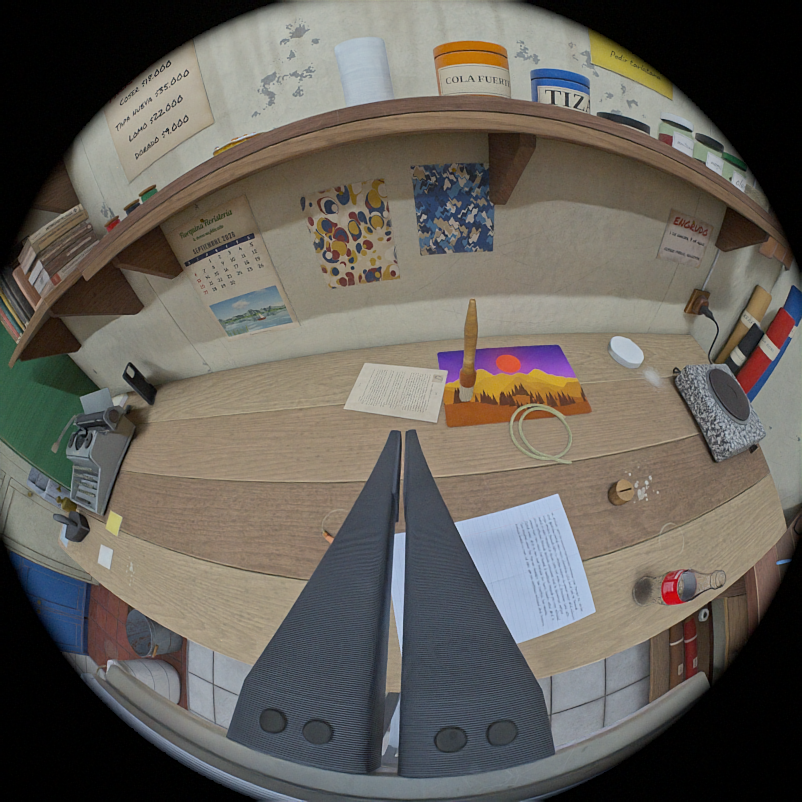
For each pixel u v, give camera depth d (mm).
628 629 233
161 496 482
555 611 288
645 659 577
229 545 409
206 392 674
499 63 135
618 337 567
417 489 79
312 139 198
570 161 303
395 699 513
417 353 638
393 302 576
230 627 313
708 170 124
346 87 179
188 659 803
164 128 198
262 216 399
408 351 647
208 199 347
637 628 228
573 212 382
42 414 444
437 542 58
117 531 423
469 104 167
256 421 580
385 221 429
